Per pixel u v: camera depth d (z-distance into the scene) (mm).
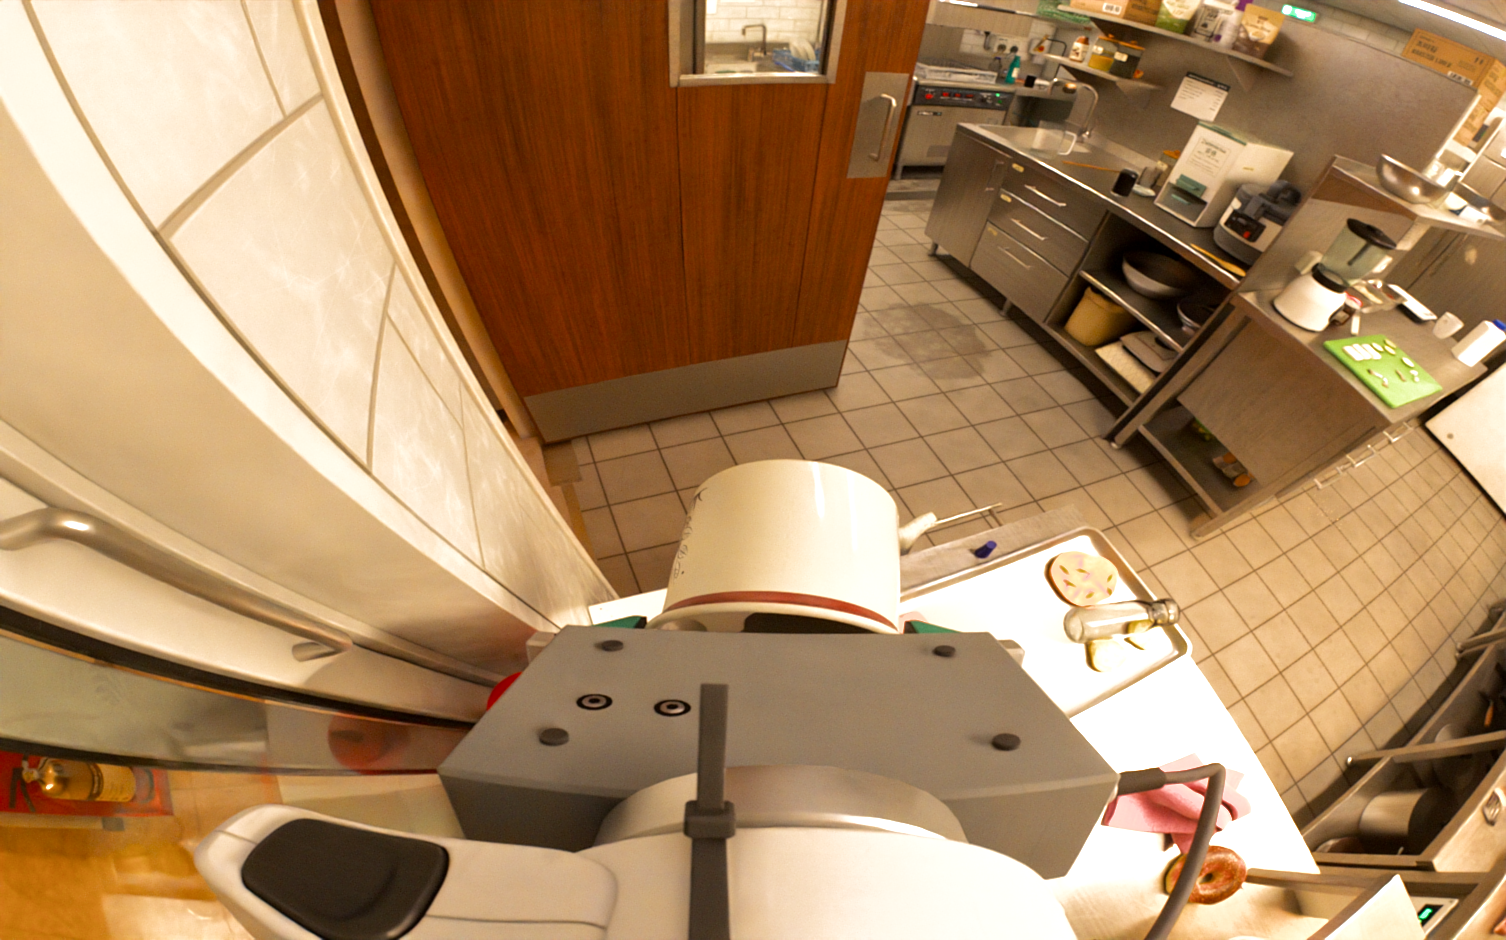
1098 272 1925
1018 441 1970
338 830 57
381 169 957
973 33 3006
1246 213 1290
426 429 220
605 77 845
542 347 1439
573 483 1743
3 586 60
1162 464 1947
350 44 636
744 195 1209
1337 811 935
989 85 2885
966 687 138
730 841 59
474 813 91
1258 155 1293
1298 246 1172
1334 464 1265
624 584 1536
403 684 230
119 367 73
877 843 60
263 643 147
